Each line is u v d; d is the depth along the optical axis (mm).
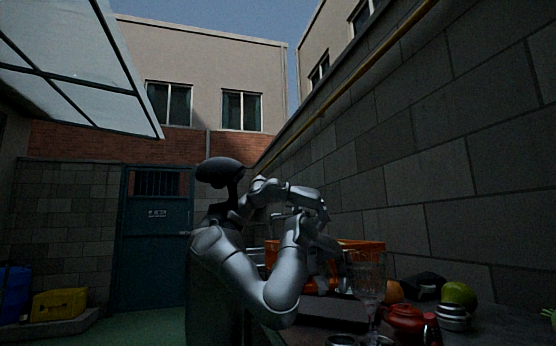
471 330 539
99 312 3381
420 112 1000
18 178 3448
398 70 1121
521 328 542
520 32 687
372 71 1297
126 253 3647
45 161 3563
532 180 653
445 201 886
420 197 988
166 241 3815
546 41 634
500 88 730
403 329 503
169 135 6218
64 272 3370
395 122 1130
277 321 402
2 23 1910
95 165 3725
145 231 3769
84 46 2080
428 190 954
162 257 3758
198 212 3969
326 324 582
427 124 967
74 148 5619
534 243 645
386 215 1168
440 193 905
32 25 1898
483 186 767
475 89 798
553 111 617
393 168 1133
